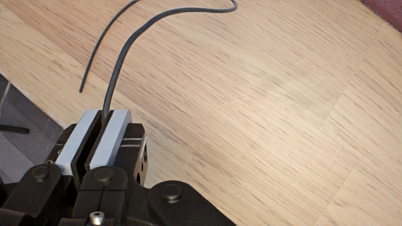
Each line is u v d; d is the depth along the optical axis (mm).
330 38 270
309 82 271
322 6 270
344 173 270
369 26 267
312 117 271
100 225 70
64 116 284
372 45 267
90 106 282
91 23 282
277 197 274
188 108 277
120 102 281
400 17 262
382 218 268
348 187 270
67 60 283
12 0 287
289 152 273
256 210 275
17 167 1247
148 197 86
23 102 1242
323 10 270
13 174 1249
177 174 279
